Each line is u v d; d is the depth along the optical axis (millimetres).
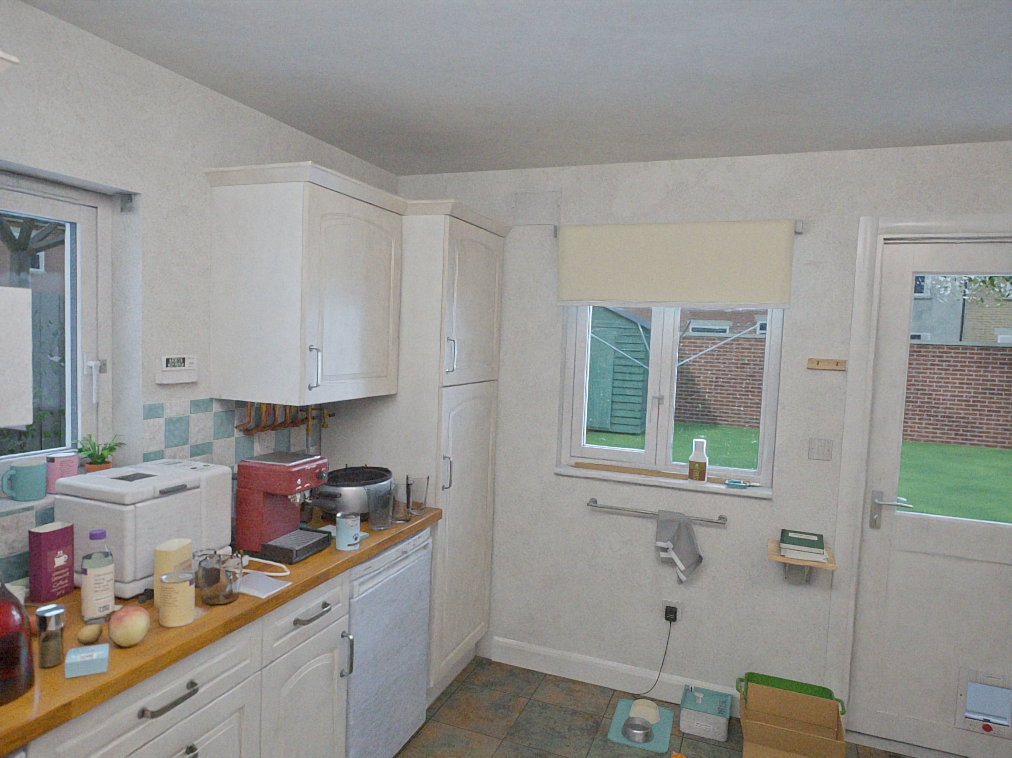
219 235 2251
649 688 3016
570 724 2780
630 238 2897
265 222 2178
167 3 1639
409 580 2489
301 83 2142
